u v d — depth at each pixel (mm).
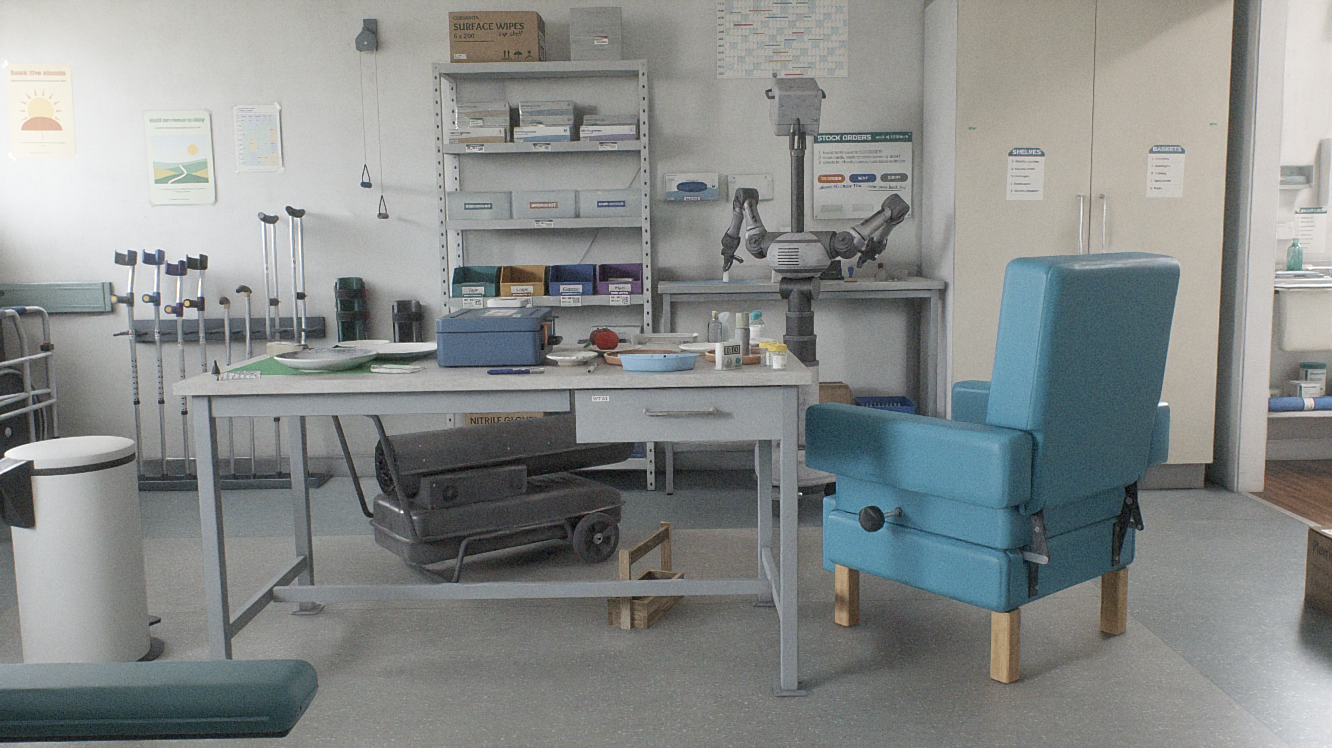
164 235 5140
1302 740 2443
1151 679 2781
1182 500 4550
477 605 3419
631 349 2963
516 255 5156
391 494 3602
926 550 2872
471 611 3366
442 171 4698
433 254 5154
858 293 4684
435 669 2924
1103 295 2671
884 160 5091
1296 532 4059
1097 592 3440
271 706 874
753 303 5187
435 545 3514
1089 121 4497
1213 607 3290
